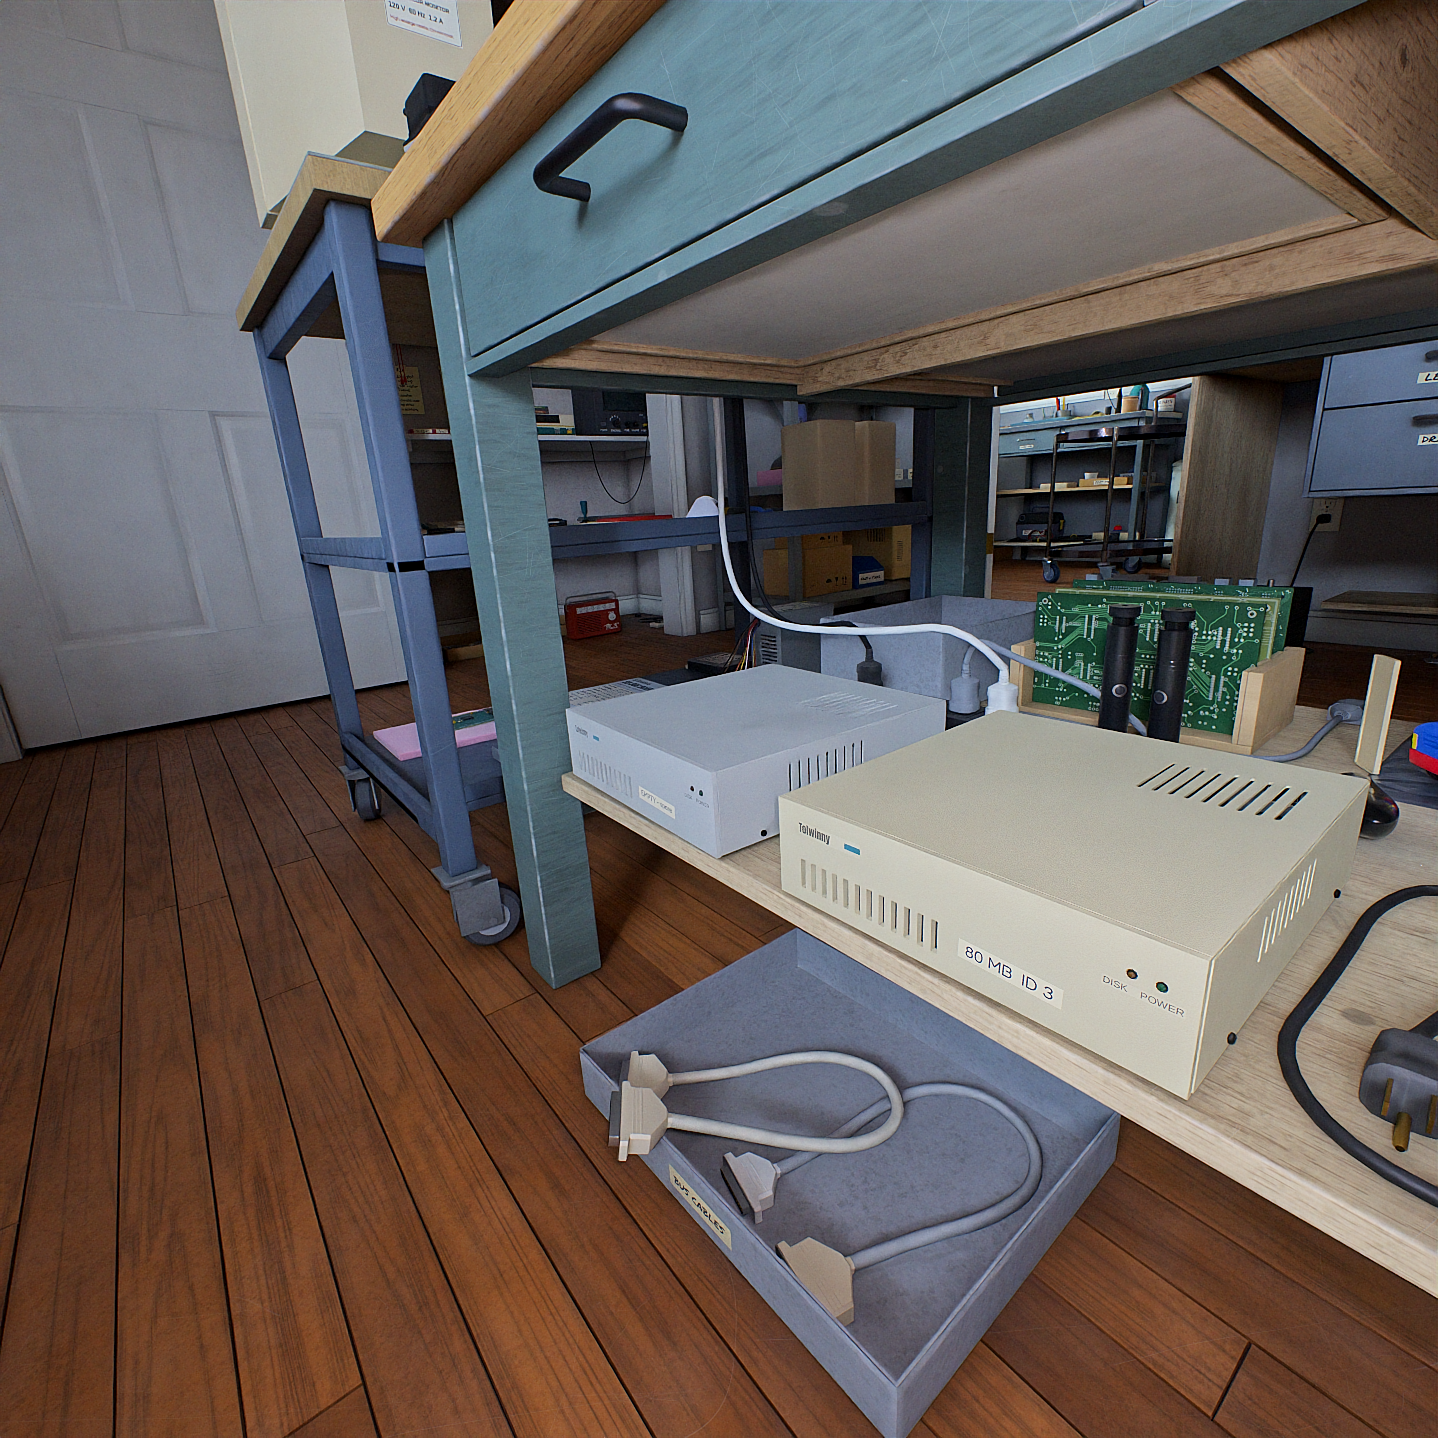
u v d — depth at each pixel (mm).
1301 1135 291
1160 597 779
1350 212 407
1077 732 559
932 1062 654
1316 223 436
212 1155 603
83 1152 614
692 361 729
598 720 665
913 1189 536
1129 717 639
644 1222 526
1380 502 2022
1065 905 330
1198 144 327
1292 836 381
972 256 466
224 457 1914
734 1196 533
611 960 835
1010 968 360
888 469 1218
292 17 684
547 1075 669
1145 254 482
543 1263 501
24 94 1574
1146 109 293
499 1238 520
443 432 2496
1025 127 243
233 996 809
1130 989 314
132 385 1769
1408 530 1990
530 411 651
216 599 1956
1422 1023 325
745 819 547
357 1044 723
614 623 3053
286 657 2084
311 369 1989
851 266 472
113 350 1737
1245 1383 412
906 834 408
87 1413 429
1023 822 414
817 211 305
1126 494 4573
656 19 347
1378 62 286
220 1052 723
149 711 1912
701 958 829
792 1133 589
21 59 1559
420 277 857
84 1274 511
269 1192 567
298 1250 520
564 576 3364
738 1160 549
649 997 768
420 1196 556
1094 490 4718
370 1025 750
